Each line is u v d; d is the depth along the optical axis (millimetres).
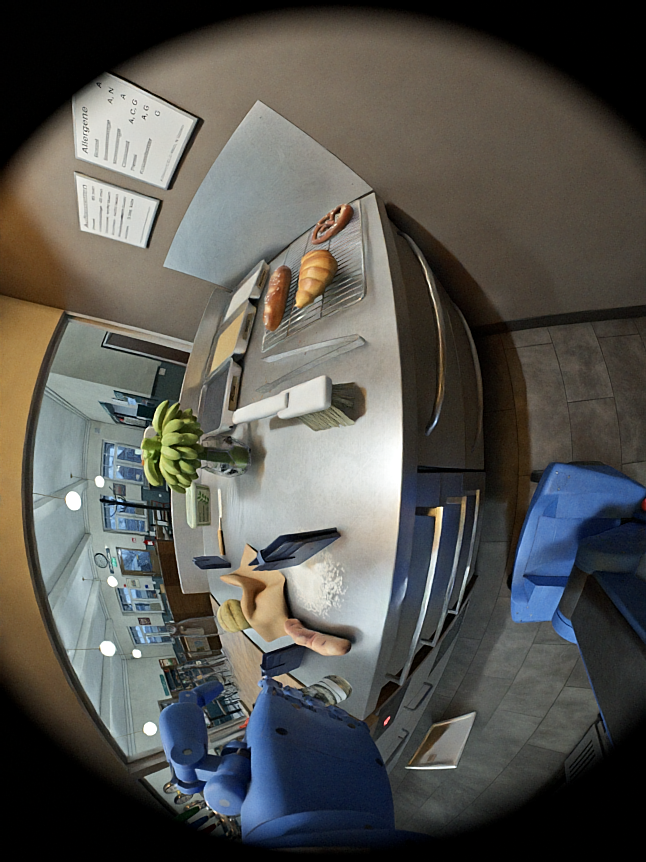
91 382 1510
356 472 280
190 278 659
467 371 687
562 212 194
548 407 735
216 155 196
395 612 224
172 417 333
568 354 649
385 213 357
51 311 394
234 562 471
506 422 887
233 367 534
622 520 273
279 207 420
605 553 151
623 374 411
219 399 575
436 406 338
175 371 2422
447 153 193
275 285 424
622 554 120
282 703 58
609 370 473
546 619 311
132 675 1996
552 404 720
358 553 257
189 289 724
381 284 297
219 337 725
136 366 1992
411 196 360
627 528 187
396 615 226
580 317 542
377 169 287
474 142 140
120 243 337
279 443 393
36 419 433
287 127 162
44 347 404
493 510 861
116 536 4111
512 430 861
